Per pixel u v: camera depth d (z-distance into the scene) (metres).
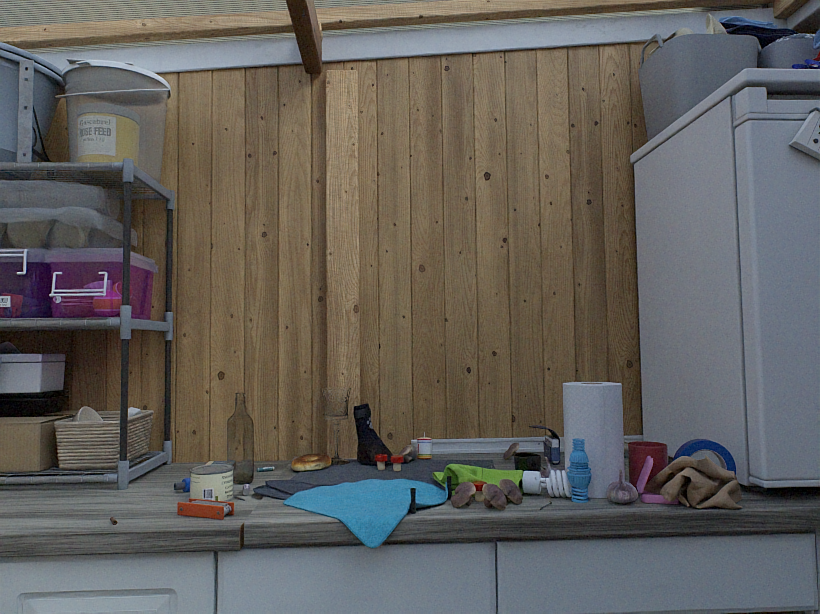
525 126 1.897
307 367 1.820
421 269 1.854
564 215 1.886
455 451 1.810
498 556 1.178
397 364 1.834
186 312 1.813
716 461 1.412
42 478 1.445
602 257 1.884
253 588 1.149
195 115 1.850
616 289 1.880
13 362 1.633
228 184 1.842
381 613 1.157
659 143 1.680
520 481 1.334
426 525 1.148
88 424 1.483
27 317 1.556
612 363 1.865
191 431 1.793
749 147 1.281
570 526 1.161
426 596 1.163
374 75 1.884
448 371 1.840
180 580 1.143
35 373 1.631
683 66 1.640
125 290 1.479
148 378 1.796
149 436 1.713
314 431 1.809
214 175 1.841
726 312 1.366
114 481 1.450
